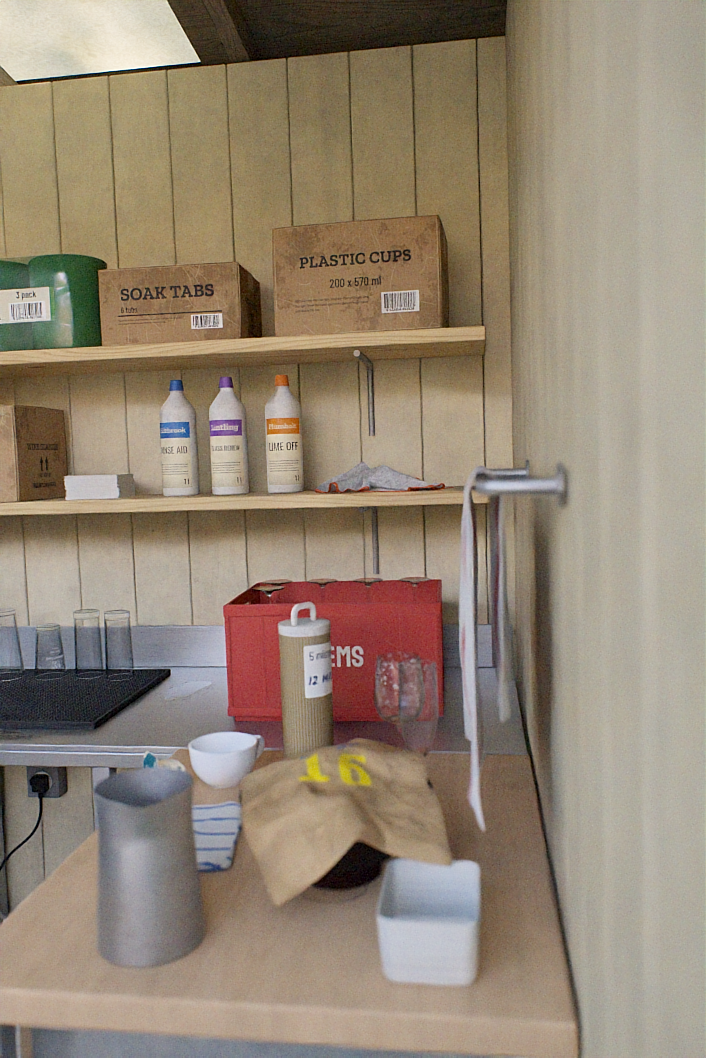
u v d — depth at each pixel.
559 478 0.785
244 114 2.034
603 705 0.592
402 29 2.054
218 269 1.822
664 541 0.387
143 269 1.839
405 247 1.746
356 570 2.086
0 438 1.905
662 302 0.381
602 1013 0.631
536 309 1.148
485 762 1.416
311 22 2.022
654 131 0.390
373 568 2.066
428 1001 0.801
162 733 1.625
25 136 2.114
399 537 2.064
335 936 0.915
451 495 1.766
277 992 0.822
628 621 0.485
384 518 2.066
